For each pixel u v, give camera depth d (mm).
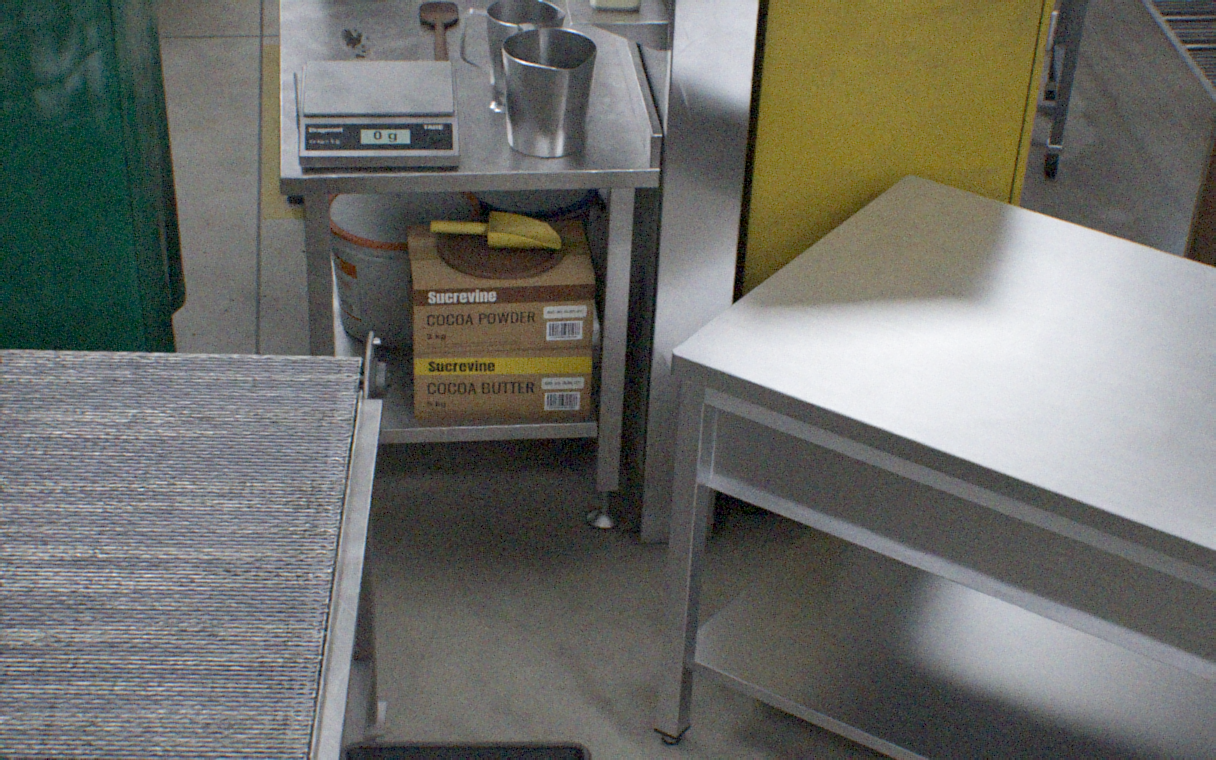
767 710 4009
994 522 3339
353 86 3970
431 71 4027
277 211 5371
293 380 3304
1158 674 3848
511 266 4121
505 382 4225
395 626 4161
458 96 4106
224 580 2926
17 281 3918
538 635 4154
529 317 4144
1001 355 3467
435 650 4111
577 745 2678
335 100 3925
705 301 4057
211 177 5494
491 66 4112
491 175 3885
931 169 4013
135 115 3850
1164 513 3153
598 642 4143
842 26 3825
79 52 3686
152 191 4159
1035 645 3900
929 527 3411
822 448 3446
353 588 2933
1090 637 3921
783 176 3991
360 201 4418
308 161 3854
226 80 5913
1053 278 3656
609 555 4351
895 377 3408
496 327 4149
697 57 3761
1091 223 5450
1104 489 3195
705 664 3832
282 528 3019
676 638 3773
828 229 4067
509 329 4155
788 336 3491
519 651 4116
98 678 2766
